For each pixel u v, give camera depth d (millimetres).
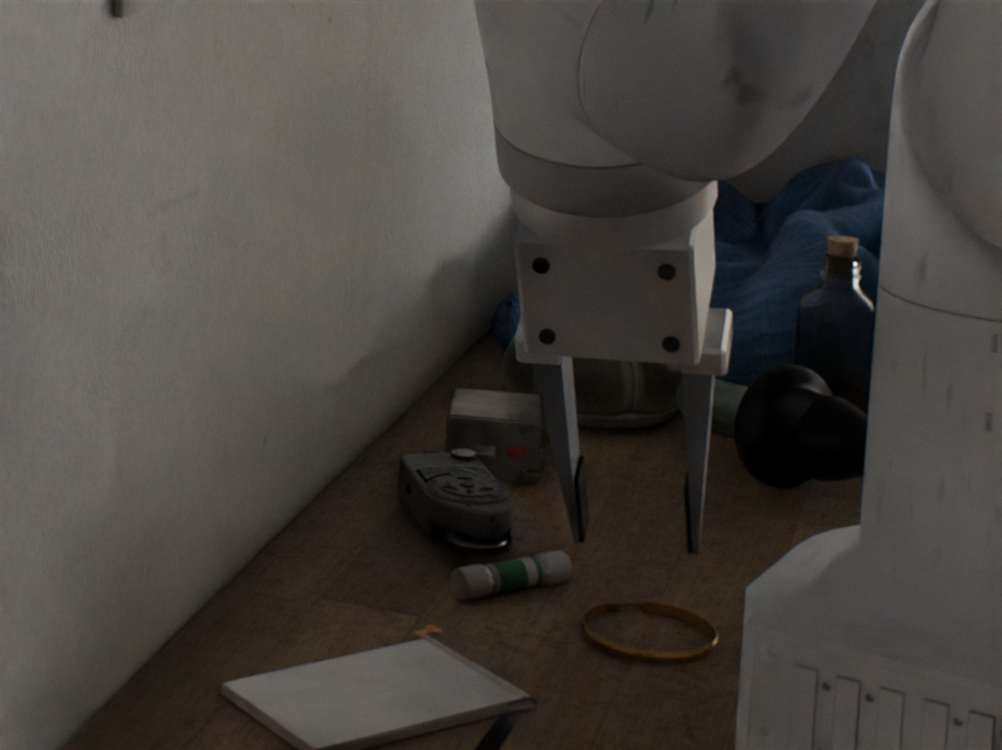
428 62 1150
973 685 641
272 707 771
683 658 830
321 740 746
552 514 994
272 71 911
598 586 908
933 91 593
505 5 707
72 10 715
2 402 688
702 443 795
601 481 1043
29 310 701
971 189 588
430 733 765
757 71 650
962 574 678
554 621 869
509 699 784
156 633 833
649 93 657
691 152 661
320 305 1001
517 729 771
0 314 681
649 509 1005
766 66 651
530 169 731
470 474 967
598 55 669
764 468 1030
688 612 872
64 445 736
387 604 881
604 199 720
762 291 1214
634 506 1009
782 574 720
